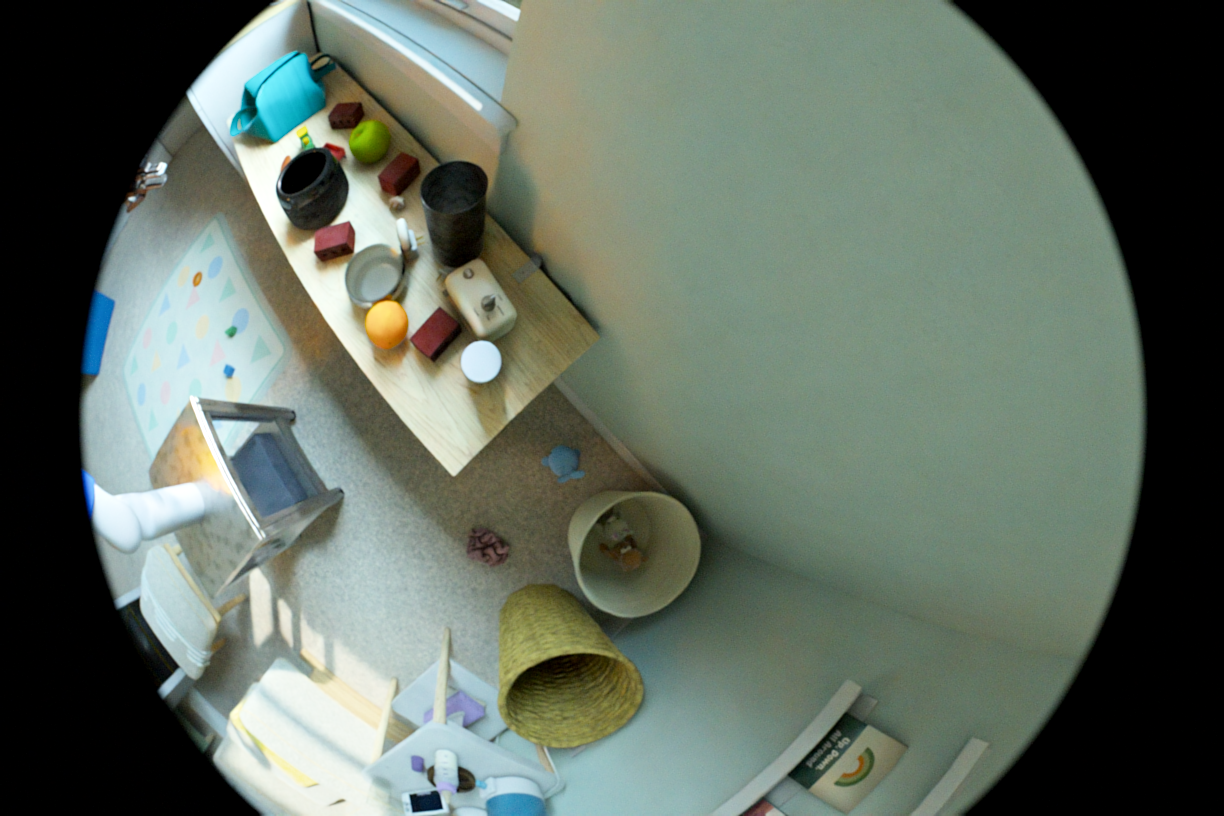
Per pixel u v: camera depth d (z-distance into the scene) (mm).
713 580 1150
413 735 557
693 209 332
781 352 396
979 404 211
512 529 1225
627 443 1214
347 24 291
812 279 291
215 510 432
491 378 530
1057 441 139
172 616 381
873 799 243
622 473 1364
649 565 1288
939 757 219
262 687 490
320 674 824
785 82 162
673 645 1015
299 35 313
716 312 433
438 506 1145
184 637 392
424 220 591
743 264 343
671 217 363
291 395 967
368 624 1015
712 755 584
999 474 220
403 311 532
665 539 1285
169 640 335
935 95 89
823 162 197
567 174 417
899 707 386
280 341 942
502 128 374
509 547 1218
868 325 274
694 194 315
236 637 745
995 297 149
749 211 286
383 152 528
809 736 420
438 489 1148
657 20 169
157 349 646
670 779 575
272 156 439
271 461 750
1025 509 198
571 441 1306
